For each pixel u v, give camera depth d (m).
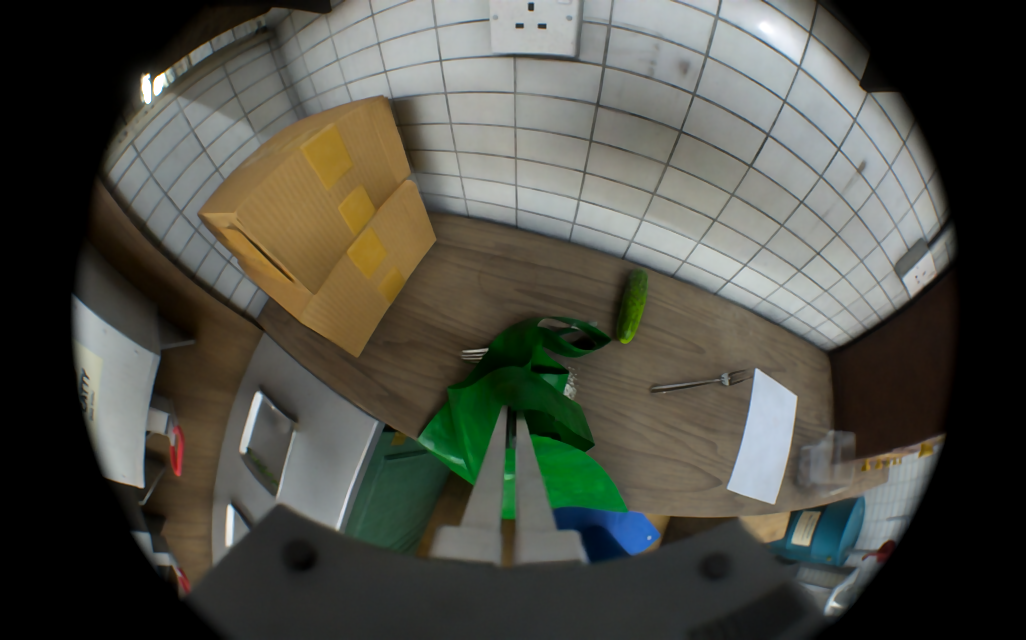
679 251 0.345
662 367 0.309
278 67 0.157
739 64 0.092
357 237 0.250
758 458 0.228
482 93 0.236
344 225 0.225
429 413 0.286
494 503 0.058
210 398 0.218
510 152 0.310
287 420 0.267
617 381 0.302
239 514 0.161
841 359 0.249
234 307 0.293
